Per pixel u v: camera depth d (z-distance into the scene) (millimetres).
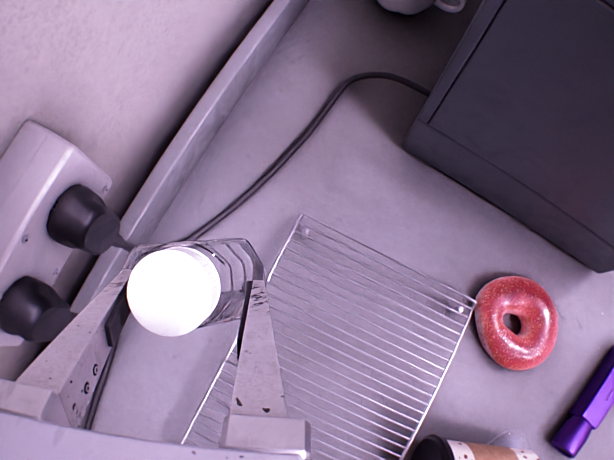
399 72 492
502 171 391
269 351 130
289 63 489
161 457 80
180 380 416
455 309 420
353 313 407
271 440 98
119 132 358
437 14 512
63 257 289
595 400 397
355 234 452
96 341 130
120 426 404
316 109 478
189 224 448
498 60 273
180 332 138
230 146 466
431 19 510
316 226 452
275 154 466
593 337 438
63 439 80
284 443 97
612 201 323
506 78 284
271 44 473
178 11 339
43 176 237
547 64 249
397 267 446
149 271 137
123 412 407
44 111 258
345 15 505
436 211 460
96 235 268
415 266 447
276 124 473
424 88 444
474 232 457
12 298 238
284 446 96
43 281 277
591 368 430
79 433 82
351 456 380
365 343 402
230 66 430
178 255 138
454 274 447
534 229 446
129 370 416
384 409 417
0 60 201
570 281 450
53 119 271
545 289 447
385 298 410
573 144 298
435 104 360
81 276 417
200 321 138
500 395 423
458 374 426
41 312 245
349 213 456
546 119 294
